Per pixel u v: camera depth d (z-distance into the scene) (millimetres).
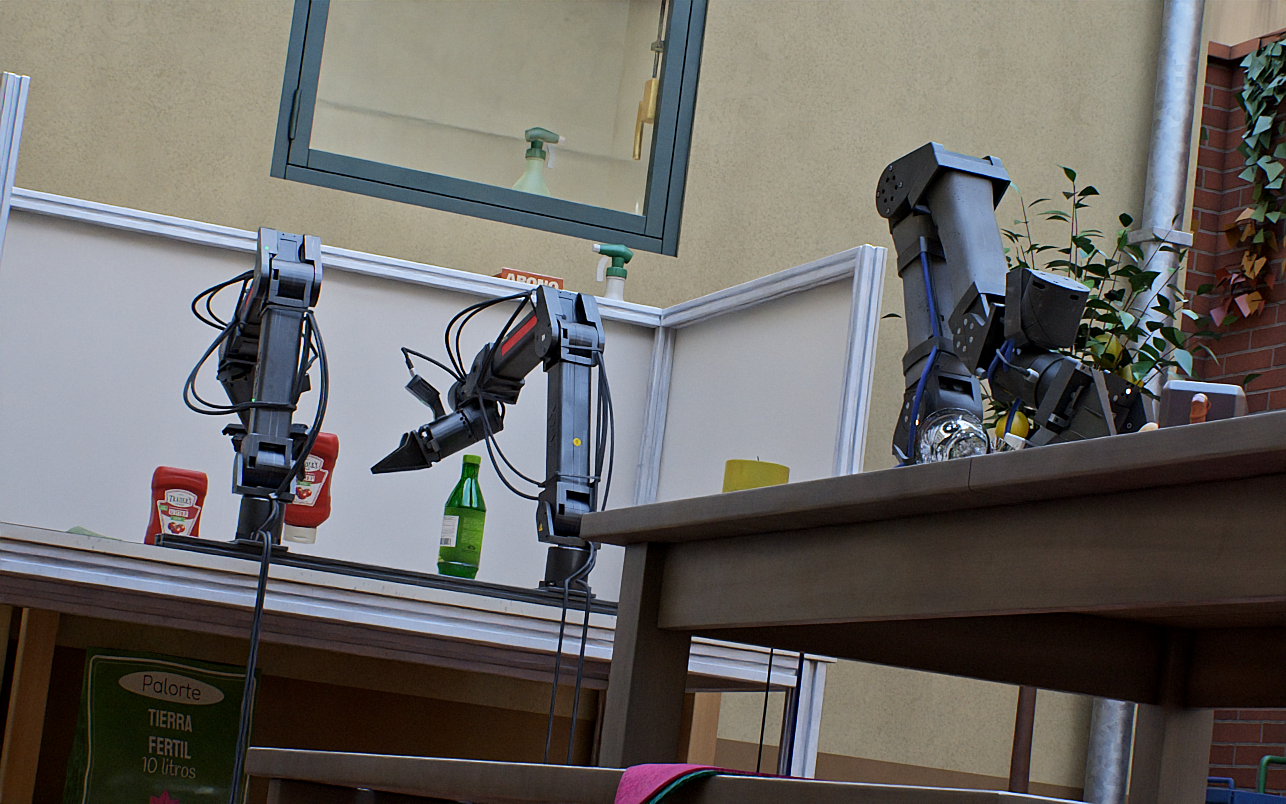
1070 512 2545
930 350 3241
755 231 5958
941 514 2757
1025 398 3081
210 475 5006
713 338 5120
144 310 4989
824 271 4655
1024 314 3081
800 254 5991
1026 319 3078
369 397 5112
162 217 4982
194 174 5550
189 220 4998
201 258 5030
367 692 5593
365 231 5663
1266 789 8851
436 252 5711
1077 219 6229
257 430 4227
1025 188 6190
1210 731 3576
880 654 3449
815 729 4448
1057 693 6125
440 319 5167
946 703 6031
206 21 5581
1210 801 8119
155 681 5221
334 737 5564
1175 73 6219
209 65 5577
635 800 2091
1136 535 2442
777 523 3006
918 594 2772
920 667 3466
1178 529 2386
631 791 2110
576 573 4318
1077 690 3539
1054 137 6224
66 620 5400
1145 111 6310
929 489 2649
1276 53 9335
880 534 2863
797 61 6022
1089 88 6264
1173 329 5686
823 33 6048
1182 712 3564
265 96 5612
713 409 5068
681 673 3334
